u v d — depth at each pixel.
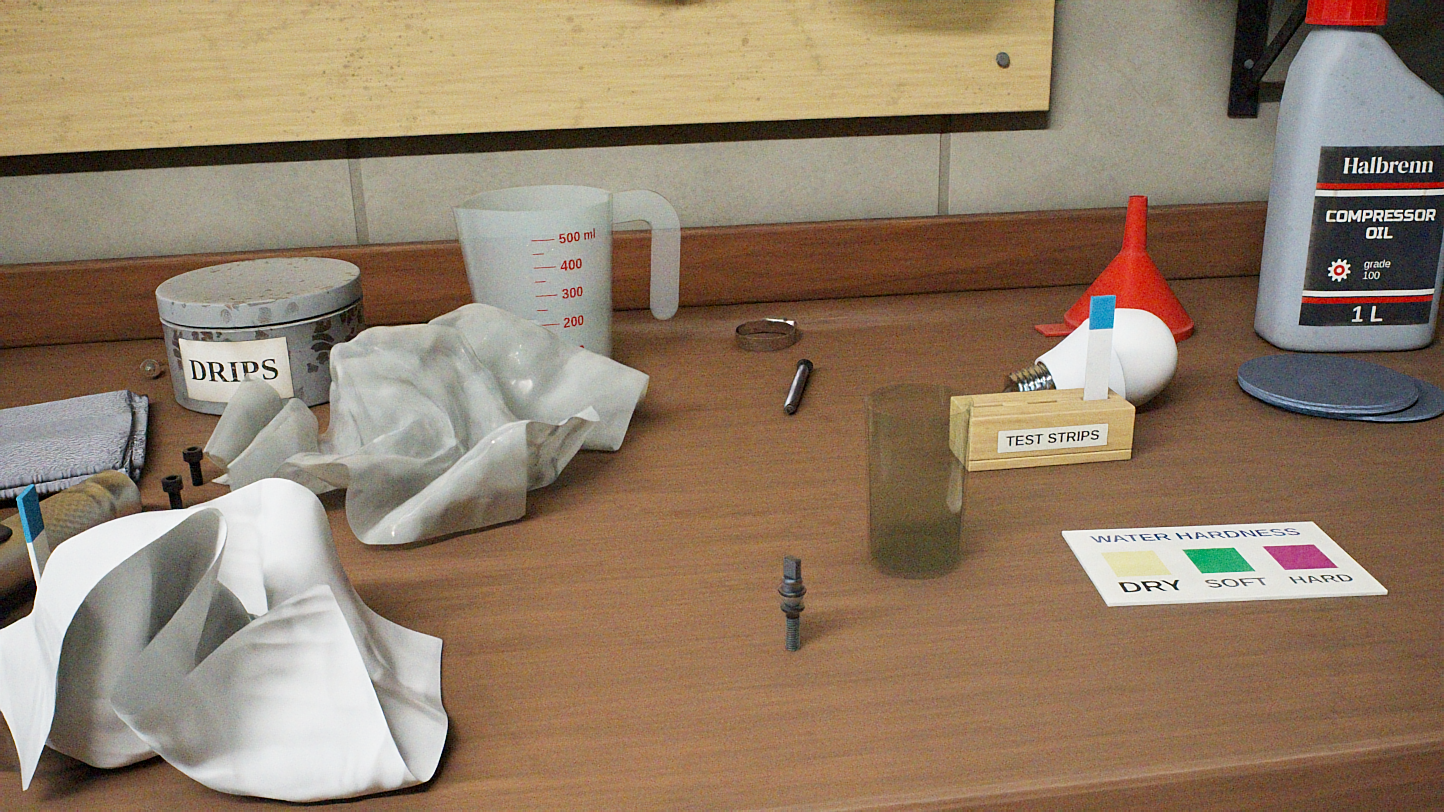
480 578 0.563
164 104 0.885
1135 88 0.998
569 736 0.447
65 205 0.917
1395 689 0.461
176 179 0.922
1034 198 1.017
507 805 0.411
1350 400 0.725
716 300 0.988
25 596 0.554
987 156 1.000
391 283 0.949
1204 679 0.471
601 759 0.434
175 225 0.933
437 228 0.961
